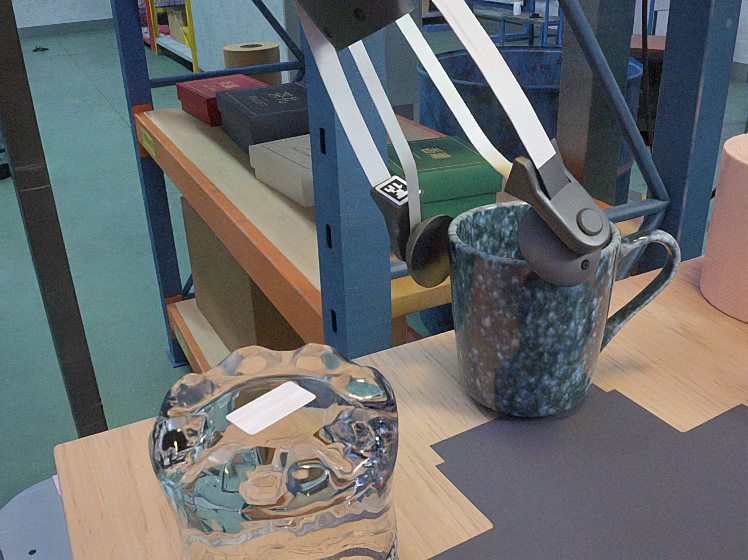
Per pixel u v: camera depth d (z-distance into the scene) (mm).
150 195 1433
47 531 943
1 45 772
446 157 732
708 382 405
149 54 5537
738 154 449
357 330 587
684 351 435
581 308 343
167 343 1682
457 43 5473
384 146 534
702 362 423
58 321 916
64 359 938
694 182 702
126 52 1312
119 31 1293
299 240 784
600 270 339
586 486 335
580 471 344
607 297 355
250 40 3424
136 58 1324
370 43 499
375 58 505
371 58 503
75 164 2993
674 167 707
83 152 3150
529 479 341
